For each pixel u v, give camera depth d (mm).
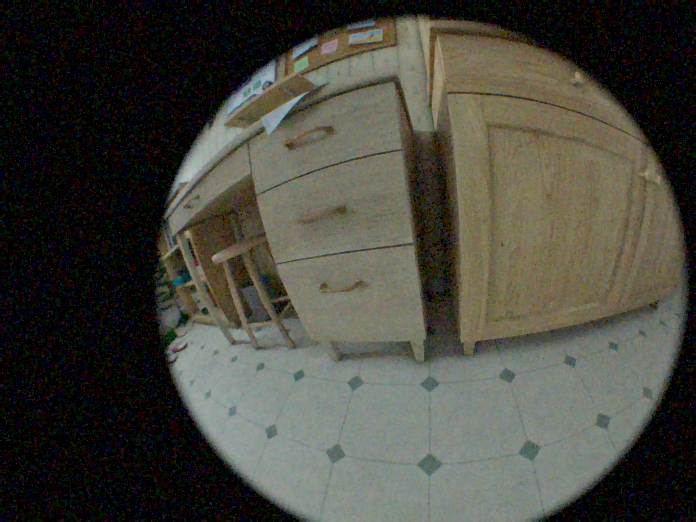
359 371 549
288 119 233
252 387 452
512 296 421
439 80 258
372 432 368
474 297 423
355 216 339
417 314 444
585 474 167
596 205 300
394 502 211
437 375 516
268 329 764
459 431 357
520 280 400
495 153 284
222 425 282
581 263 371
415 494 228
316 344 668
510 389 433
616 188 270
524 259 375
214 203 382
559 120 225
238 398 395
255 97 321
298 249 372
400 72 453
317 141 265
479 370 511
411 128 515
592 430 250
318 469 262
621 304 427
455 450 315
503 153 280
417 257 417
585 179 277
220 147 512
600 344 468
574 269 380
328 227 349
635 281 390
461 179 307
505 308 439
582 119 211
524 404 383
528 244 359
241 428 301
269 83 305
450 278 672
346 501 202
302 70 390
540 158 273
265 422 347
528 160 279
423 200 721
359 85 211
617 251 345
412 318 450
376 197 322
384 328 469
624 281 385
